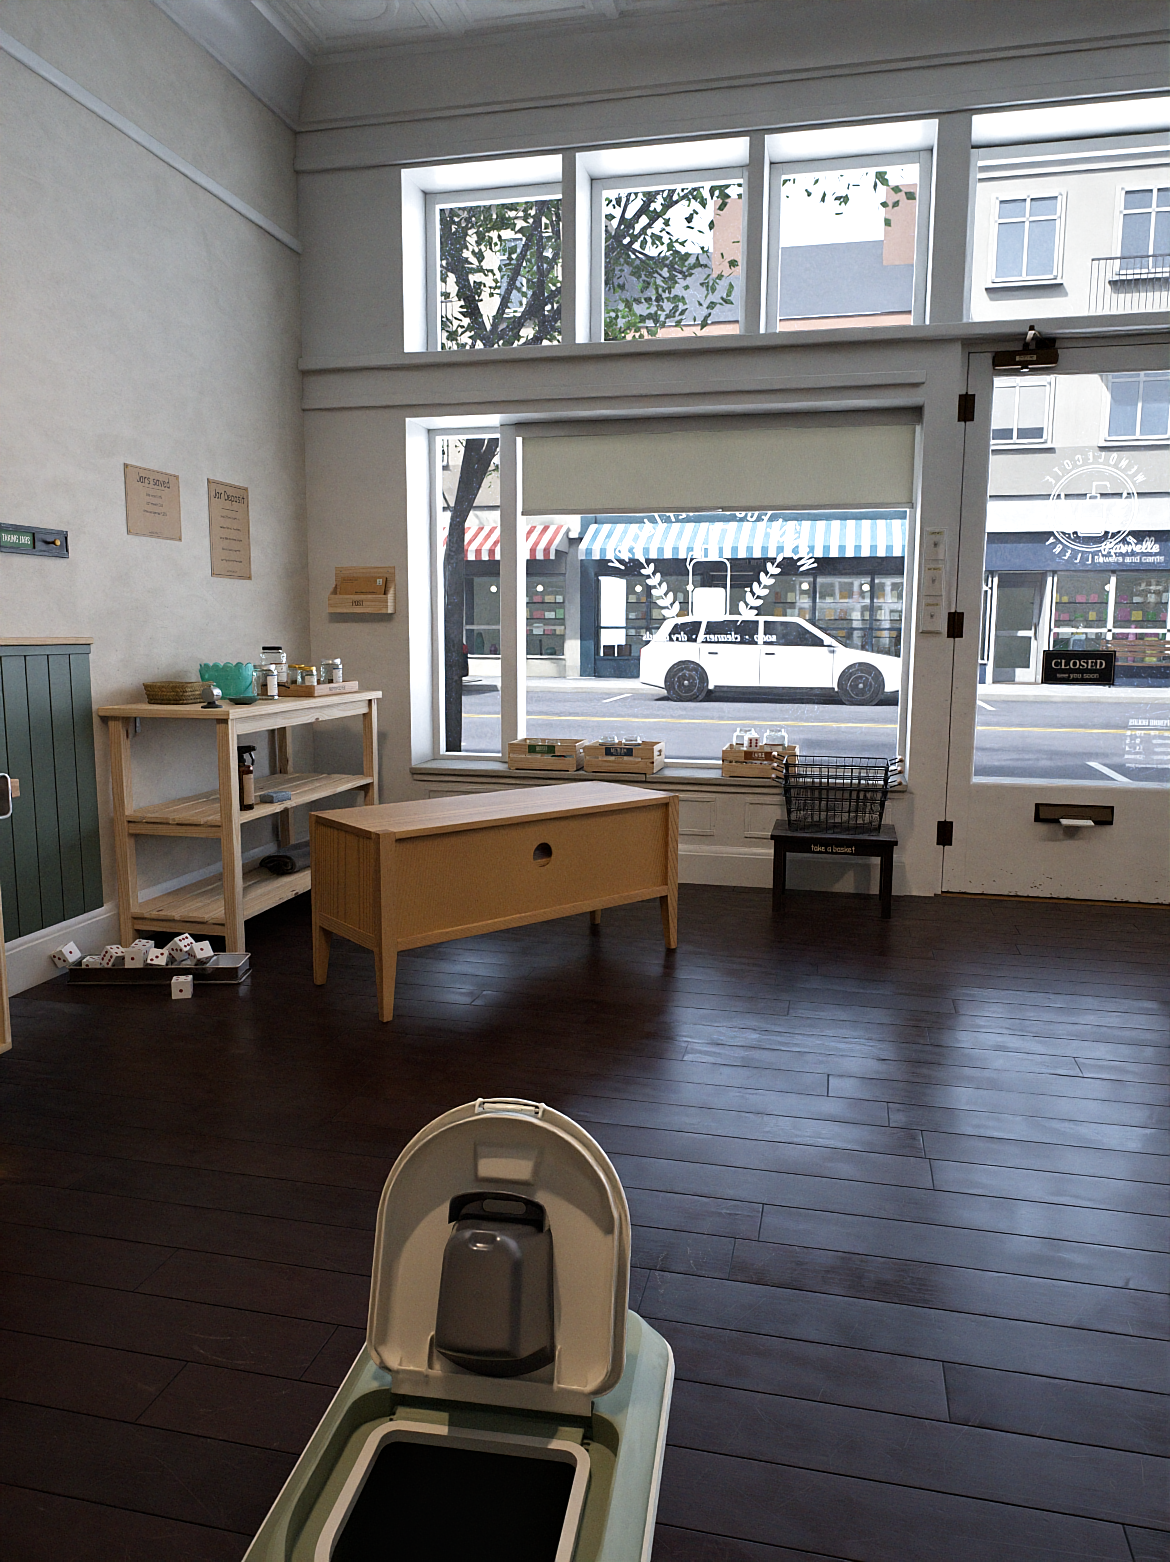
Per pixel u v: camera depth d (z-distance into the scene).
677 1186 2.072
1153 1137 2.285
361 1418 0.902
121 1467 1.372
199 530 3.963
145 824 3.505
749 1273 1.793
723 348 4.223
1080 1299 1.729
